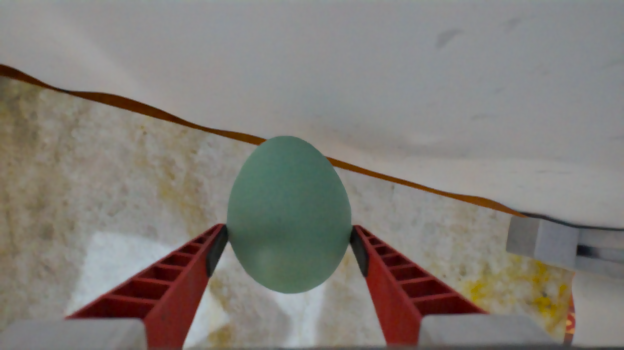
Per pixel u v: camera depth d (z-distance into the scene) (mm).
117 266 254
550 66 75
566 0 57
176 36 117
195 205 265
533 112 99
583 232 267
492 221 298
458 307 84
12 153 251
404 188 290
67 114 258
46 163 253
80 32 131
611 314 268
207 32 110
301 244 115
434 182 265
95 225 254
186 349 255
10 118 253
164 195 263
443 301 83
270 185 120
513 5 61
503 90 92
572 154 127
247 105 188
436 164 200
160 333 74
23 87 256
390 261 111
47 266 247
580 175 151
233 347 260
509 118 108
